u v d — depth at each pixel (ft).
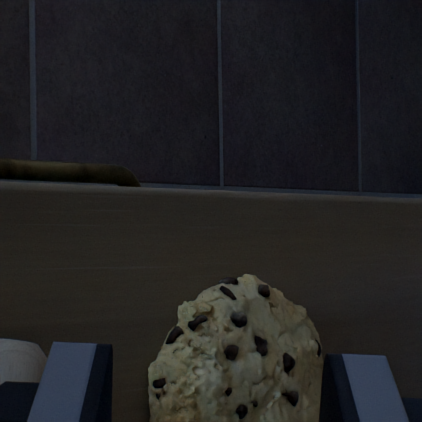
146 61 5.633
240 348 1.438
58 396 0.423
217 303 1.435
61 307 1.293
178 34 5.803
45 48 5.176
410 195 7.296
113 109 5.464
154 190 1.409
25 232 1.259
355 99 6.891
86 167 1.832
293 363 1.488
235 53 6.114
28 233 1.262
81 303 1.314
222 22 6.047
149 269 1.394
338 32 6.788
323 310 1.642
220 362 1.409
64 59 5.254
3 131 4.992
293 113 6.456
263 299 1.485
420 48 7.430
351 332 1.689
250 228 1.532
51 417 0.407
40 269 1.273
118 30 5.504
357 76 6.920
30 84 5.112
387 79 7.145
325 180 6.650
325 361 0.478
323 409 0.478
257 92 6.235
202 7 5.939
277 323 1.493
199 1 5.924
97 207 1.337
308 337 1.543
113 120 5.462
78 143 5.299
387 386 0.443
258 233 1.544
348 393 0.436
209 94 5.956
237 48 6.127
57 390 0.427
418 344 1.817
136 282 1.378
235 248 1.509
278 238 1.574
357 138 6.894
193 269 1.450
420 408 0.458
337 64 6.771
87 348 0.465
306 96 6.547
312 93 6.588
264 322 1.479
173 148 5.750
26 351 1.159
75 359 0.454
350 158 6.835
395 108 7.199
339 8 6.803
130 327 1.368
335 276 1.665
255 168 6.202
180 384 1.371
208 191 1.481
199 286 1.457
